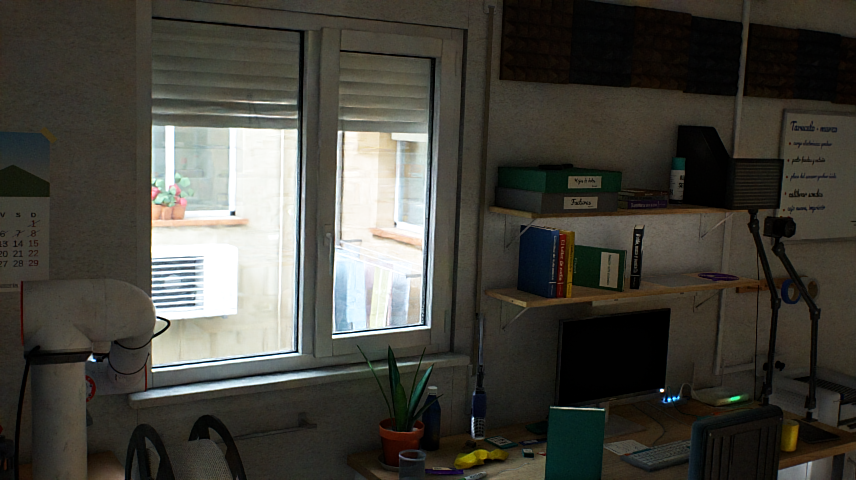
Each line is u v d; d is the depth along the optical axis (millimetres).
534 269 3161
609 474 2889
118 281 1670
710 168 3499
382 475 2810
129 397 2568
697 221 3764
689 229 3745
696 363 3879
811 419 3507
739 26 3693
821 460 3634
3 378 2407
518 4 3111
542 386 3428
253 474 2835
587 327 3184
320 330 2897
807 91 3978
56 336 1586
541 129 3262
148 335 1750
